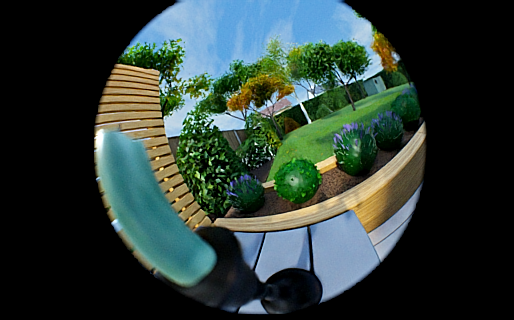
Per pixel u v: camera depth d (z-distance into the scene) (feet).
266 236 0.568
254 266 0.332
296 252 0.346
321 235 0.377
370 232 0.614
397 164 0.490
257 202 1.787
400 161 0.457
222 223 1.558
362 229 0.225
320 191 1.488
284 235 0.517
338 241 0.270
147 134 0.911
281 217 1.232
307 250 0.327
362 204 0.664
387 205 0.502
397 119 0.637
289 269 0.241
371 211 0.620
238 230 1.265
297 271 0.212
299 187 1.317
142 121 0.833
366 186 0.766
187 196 1.257
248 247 0.502
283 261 0.315
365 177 1.003
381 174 0.674
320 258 0.237
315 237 0.387
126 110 0.525
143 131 0.843
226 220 1.630
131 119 0.635
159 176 0.947
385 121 0.877
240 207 1.686
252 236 0.611
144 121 0.871
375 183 0.672
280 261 0.321
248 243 0.544
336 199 0.978
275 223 1.161
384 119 0.913
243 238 0.611
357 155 1.027
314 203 1.311
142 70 0.675
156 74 1.065
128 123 0.574
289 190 1.391
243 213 1.917
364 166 0.990
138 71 0.590
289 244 0.426
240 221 1.483
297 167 1.493
